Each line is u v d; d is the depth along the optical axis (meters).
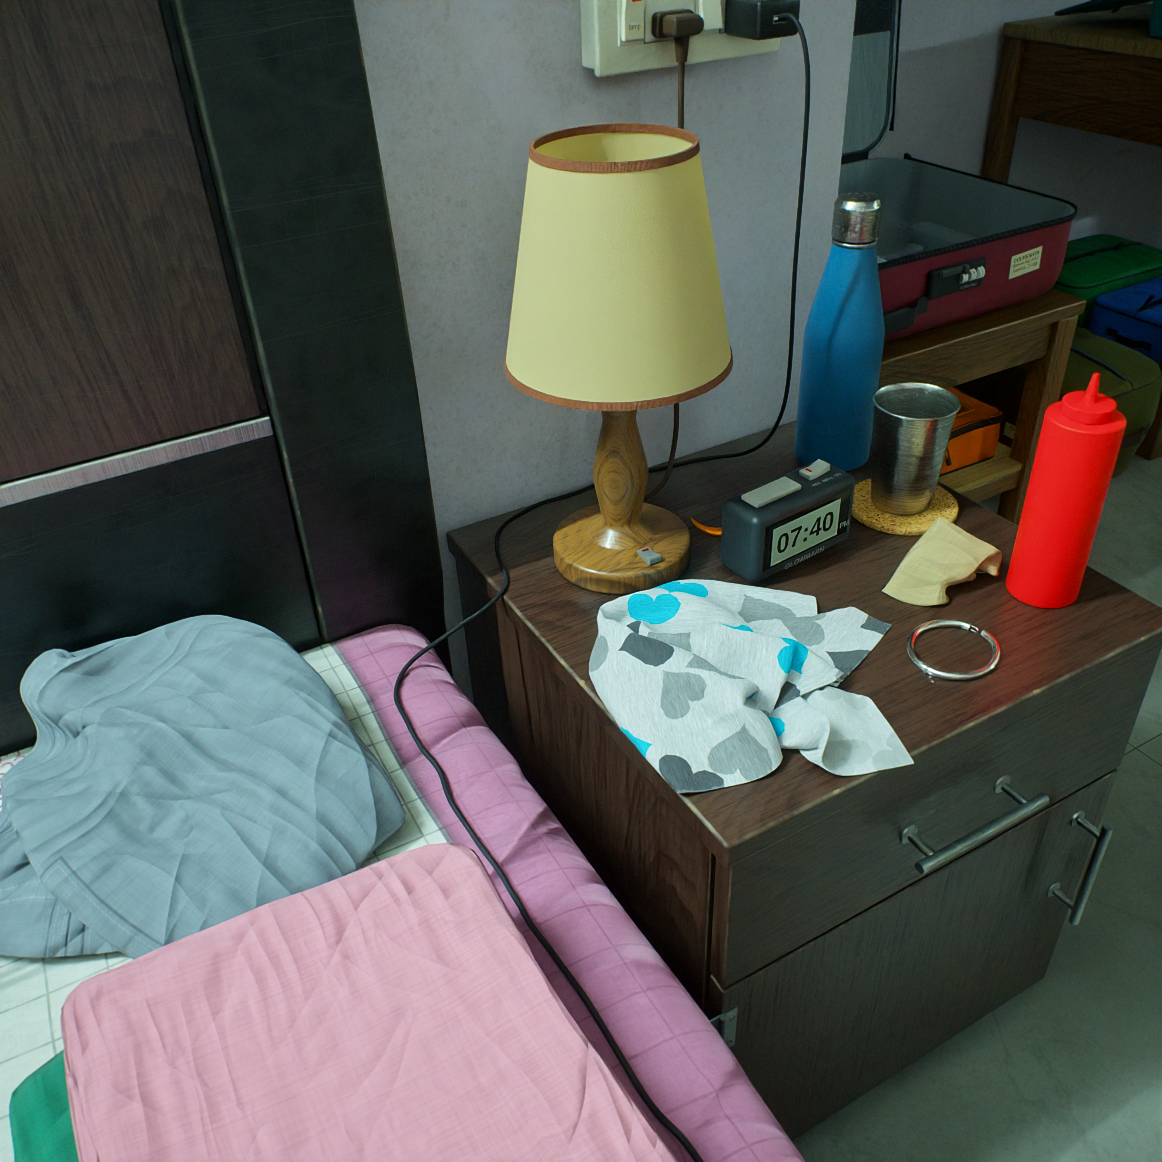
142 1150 0.472
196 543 0.784
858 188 1.868
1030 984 1.084
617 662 0.761
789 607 0.852
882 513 0.961
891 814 0.754
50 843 0.637
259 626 0.779
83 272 0.664
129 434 0.721
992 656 0.792
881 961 0.871
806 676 0.768
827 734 0.708
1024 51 2.031
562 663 0.816
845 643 0.816
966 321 1.593
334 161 0.699
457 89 0.801
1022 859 0.913
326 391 0.764
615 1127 0.471
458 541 0.963
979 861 0.870
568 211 0.706
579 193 0.698
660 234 0.710
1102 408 0.759
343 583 0.851
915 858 0.808
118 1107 0.487
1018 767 0.820
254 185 0.681
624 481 0.861
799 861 0.722
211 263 0.699
